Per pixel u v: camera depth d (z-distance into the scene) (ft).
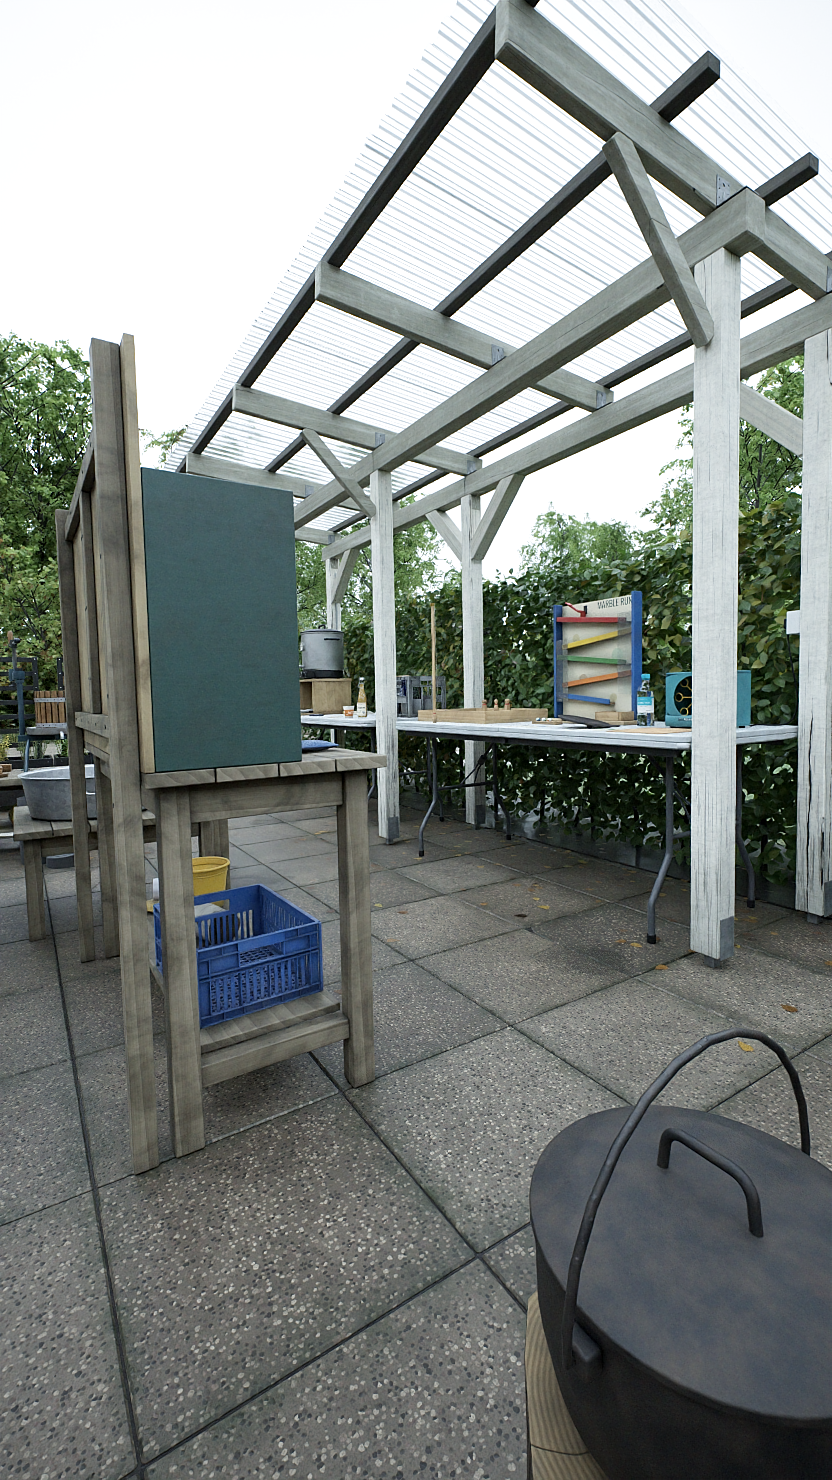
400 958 6.984
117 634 3.689
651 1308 1.157
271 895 5.733
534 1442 1.354
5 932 8.037
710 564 6.269
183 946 3.965
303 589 76.876
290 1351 2.817
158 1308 3.029
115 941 7.179
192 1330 2.920
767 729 7.401
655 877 9.812
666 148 5.623
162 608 3.694
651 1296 1.175
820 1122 4.219
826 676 7.408
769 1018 5.558
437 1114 4.384
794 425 7.561
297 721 4.174
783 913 8.119
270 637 4.052
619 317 7.108
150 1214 3.584
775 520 8.389
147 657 3.661
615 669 9.365
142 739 3.674
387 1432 2.500
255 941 4.661
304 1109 4.467
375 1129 4.256
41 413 55.628
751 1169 1.461
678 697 8.154
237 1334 2.898
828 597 7.350
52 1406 2.617
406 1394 2.635
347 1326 2.924
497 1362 2.753
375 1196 3.678
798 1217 1.328
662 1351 1.097
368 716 14.785
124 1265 3.264
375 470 11.800
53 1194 3.743
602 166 6.103
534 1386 1.463
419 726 10.862
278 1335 2.889
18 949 7.471
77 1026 5.674
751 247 6.022
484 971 6.615
